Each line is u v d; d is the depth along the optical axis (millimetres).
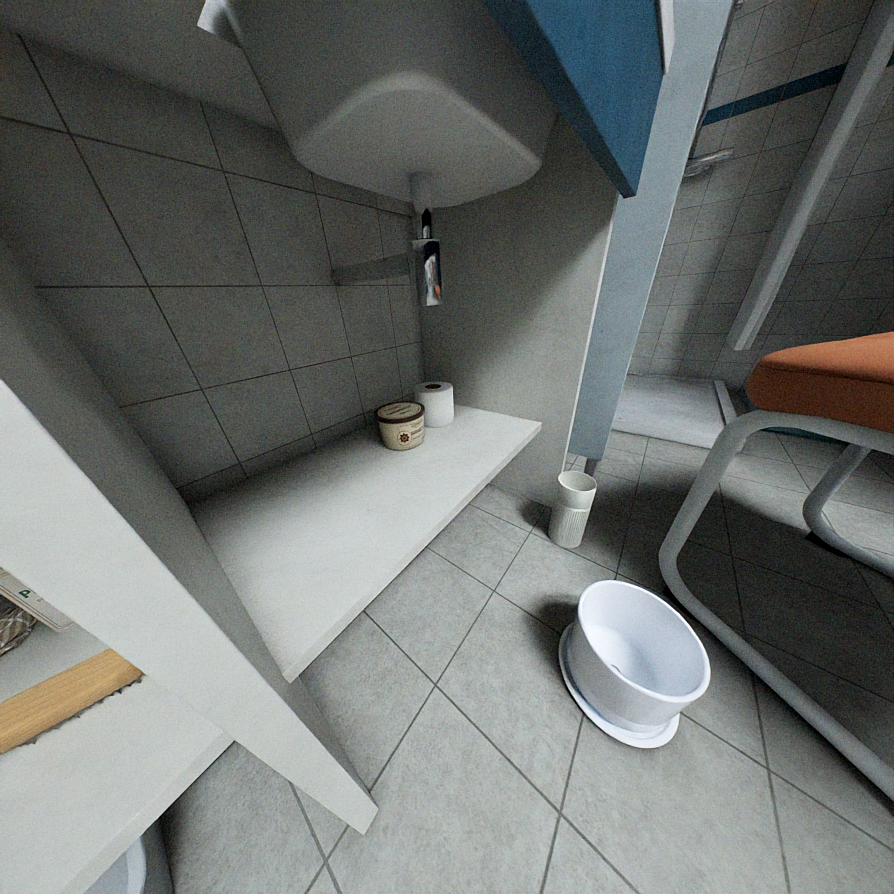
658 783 335
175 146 359
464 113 255
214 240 411
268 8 227
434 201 475
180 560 133
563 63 176
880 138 1005
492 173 383
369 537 381
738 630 476
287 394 553
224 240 420
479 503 811
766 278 1055
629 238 539
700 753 354
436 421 688
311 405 599
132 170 338
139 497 133
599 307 617
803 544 620
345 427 684
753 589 537
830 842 293
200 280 410
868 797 317
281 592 315
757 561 589
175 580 105
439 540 695
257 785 353
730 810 315
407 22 195
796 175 1140
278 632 276
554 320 569
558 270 527
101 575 88
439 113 252
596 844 301
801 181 1016
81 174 311
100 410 191
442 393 657
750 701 395
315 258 527
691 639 358
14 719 201
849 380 281
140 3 247
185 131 362
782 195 1179
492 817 320
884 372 261
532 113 313
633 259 548
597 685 363
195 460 463
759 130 1151
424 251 393
